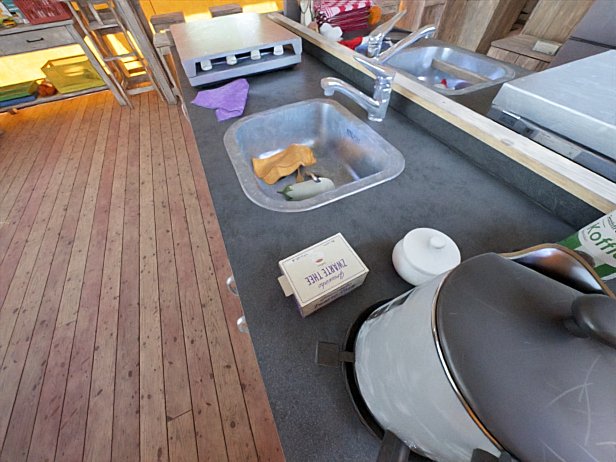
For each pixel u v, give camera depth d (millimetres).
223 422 967
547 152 419
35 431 978
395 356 161
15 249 1591
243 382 1051
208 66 810
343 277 299
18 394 1064
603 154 438
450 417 114
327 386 278
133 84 2971
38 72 2854
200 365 1101
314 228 426
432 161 526
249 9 3262
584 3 1797
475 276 129
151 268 1443
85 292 1365
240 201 479
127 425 976
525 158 423
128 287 1371
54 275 1447
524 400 94
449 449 131
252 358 1109
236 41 836
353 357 261
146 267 1449
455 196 457
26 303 1340
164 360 1122
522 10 4090
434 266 292
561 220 407
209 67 812
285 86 821
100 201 1846
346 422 257
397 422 180
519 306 115
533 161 414
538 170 412
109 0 2363
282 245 407
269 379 286
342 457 240
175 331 1203
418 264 297
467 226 411
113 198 1860
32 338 1217
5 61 2677
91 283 1399
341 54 809
